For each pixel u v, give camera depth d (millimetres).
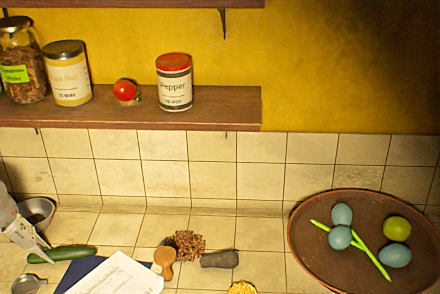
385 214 1376
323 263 1227
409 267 1211
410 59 1281
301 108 1385
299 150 1451
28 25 1203
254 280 1341
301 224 1347
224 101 1277
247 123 1181
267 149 1456
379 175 1481
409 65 1291
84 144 1492
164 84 1200
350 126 1407
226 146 1460
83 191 1598
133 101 1287
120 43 1312
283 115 1402
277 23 1252
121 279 1351
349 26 1243
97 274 1368
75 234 1507
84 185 1584
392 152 1432
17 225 1283
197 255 1423
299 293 1301
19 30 1178
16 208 1268
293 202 1563
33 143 1503
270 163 1484
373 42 1263
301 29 1256
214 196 1572
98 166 1536
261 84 1351
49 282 1349
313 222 1344
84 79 1254
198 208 1599
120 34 1298
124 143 1480
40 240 1391
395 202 1404
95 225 1540
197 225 1531
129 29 1288
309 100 1369
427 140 1401
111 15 1270
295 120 1408
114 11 1264
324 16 1234
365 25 1239
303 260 1235
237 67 1328
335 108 1377
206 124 1187
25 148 1516
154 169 1528
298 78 1334
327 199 1432
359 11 1220
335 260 1235
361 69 1306
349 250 1263
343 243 1230
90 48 1326
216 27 1269
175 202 1598
